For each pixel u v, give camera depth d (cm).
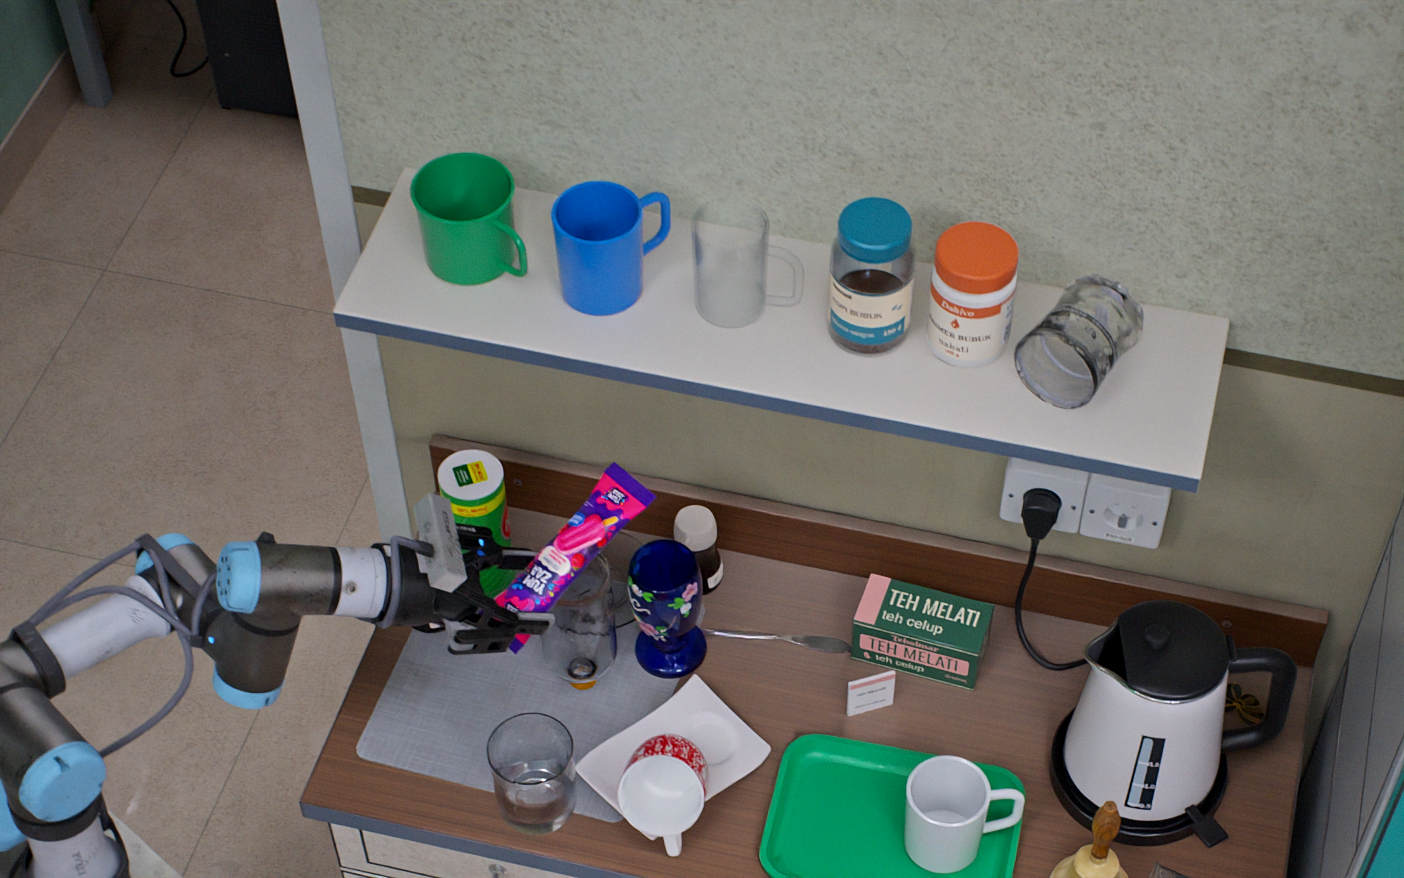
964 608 243.9
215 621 211.3
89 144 424.9
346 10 211.3
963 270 202.1
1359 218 202.6
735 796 237.9
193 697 353.1
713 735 240.4
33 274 405.1
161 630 213.6
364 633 360.8
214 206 416.0
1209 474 232.7
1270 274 210.1
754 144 212.4
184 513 374.2
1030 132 203.7
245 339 397.0
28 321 398.5
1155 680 220.3
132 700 352.5
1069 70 197.4
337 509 375.4
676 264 218.1
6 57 405.5
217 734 349.2
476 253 212.3
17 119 413.7
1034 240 213.6
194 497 376.2
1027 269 216.6
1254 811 238.1
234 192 418.2
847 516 249.7
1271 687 228.6
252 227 413.1
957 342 208.1
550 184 222.5
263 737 349.0
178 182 419.5
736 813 236.7
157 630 213.5
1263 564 241.5
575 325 213.2
